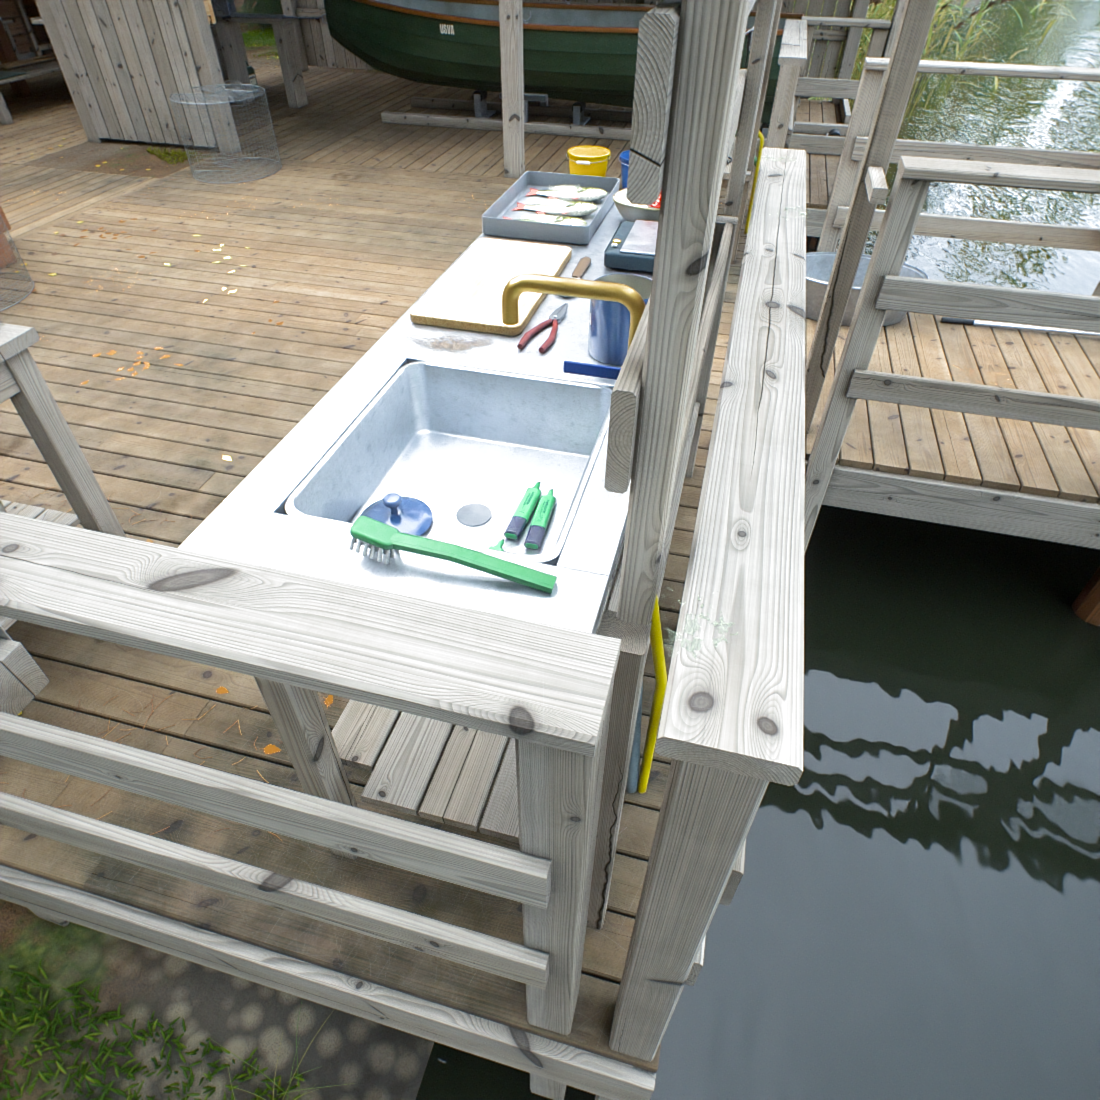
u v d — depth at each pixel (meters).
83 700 1.802
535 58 5.505
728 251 1.967
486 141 5.883
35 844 1.530
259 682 1.115
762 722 0.615
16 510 1.963
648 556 0.758
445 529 1.174
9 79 6.221
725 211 1.898
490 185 4.999
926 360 3.149
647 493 0.704
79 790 1.622
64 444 1.715
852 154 3.311
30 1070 1.609
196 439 2.663
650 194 0.506
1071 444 2.672
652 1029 1.128
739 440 0.933
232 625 0.693
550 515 1.189
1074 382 3.020
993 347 3.242
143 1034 1.694
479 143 5.835
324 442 1.101
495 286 1.492
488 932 1.405
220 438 2.669
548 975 1.076
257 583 0.736
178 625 0.693
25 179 5.049
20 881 1.501
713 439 0.938
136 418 2.767
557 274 1.564
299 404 2.848
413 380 1.307
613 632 0.861
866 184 2.076
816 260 3.567
